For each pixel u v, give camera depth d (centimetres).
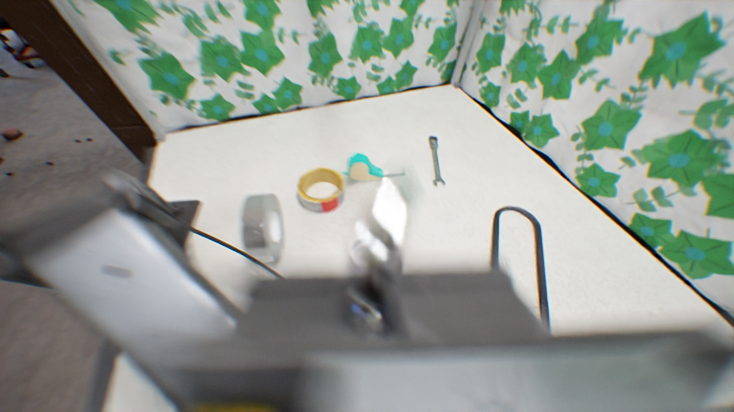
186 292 16.7
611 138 55.9
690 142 45.5
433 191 63.0
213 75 69.2
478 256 52.2
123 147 173.1
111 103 126.1
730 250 43.9
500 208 58.7
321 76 78.2
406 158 70.3
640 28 48.0
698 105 43.1
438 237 54.8
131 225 16.5
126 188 16.8
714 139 42.8
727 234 43.7
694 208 47.1
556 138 69.0
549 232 56.5
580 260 52.3
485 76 84.7
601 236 56.2
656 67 46.6
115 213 17.6
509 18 71.3
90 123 188.7
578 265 51.6
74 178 154.3
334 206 57.3
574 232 56.7
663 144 48.7
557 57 63.4
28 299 109.8
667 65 45.1
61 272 14.5
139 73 61.9
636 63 49.6
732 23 37.5
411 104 87.8
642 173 53.1
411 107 86.6
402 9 71.7
